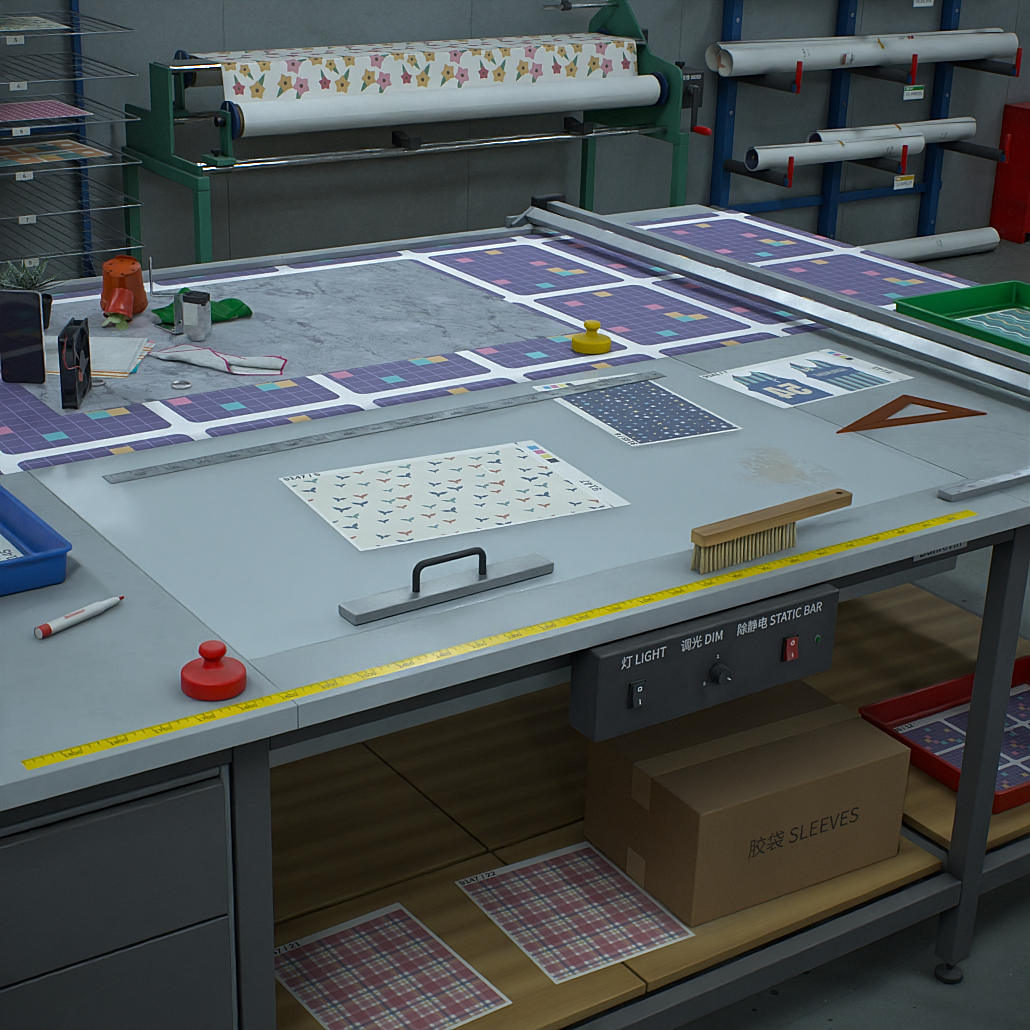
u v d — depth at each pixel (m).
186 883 1.980
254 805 2.011
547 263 3.845
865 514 2.531
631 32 6.366
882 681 3.501
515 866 2.851
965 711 3.384
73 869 1.889
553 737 3.250
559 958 2.627
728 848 2.691
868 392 3.065
